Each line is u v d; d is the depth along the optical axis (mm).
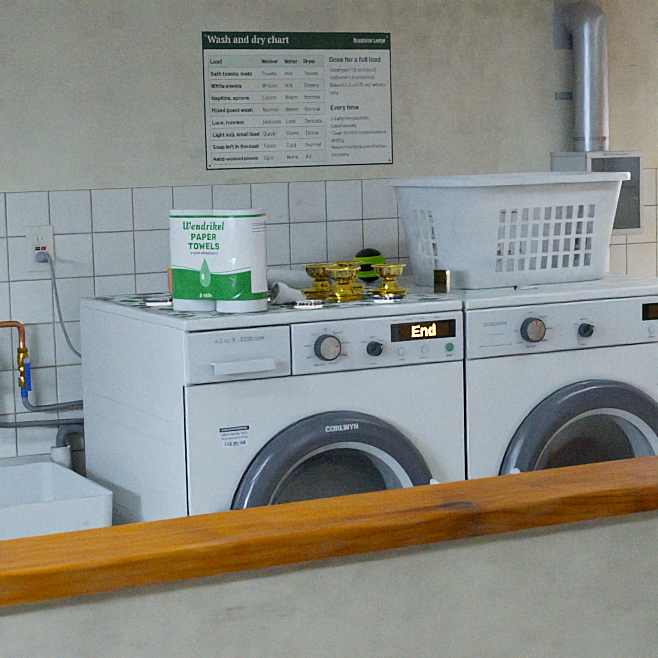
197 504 3617
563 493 1895
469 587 1846
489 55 4771
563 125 4904
